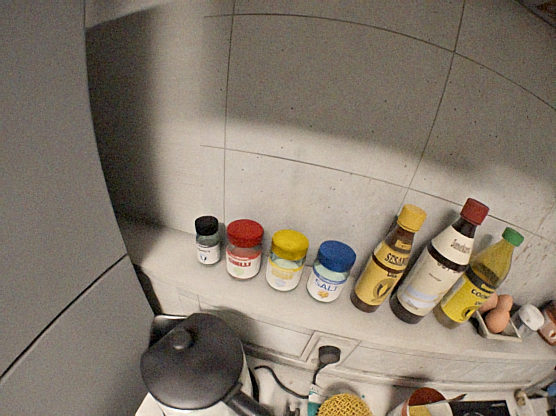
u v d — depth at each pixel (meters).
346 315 0.316
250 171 0.330
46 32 0.091
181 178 0.376
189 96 0.288
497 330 0.251
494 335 0.250
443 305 0.304
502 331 0.259
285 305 0.321
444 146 0.233
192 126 0.315
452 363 0.300
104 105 0.324
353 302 0.331
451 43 0.163
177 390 0.165
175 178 0.379
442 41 0.166
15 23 0.063
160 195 0.411
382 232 0.328
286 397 0.342
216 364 0.194
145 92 0.297
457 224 0.230
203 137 0.316
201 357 0.196
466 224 0.218
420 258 0.280
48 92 0.122
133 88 0.296
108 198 0.238
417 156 0.252
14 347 0.122
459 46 0.161
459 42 0.158
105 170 0.414
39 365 0.150
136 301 0.334
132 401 0.338
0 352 0.106
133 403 0.341
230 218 0.390
